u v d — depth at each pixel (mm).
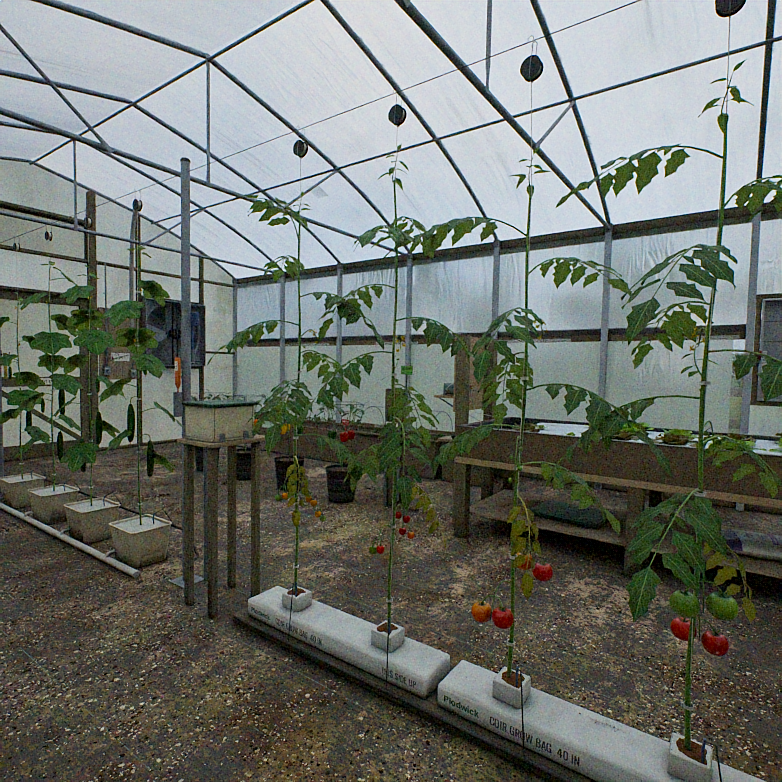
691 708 1356
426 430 2248
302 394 2028
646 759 1409
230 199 6217
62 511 3793
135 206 2970
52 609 2454
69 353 6557
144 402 7434
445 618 2435
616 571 3046
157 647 2142
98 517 3373
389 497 4398
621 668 2051
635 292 1157
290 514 4095
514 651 2161
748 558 2817
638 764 1390
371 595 2667
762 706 1831
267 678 1943
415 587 2773
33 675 1936
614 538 3114
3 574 2846
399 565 3082
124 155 3452
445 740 1636
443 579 2882
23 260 6109
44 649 2112
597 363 5181
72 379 3828
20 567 2947
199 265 8039
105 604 2515
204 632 2269
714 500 4614
